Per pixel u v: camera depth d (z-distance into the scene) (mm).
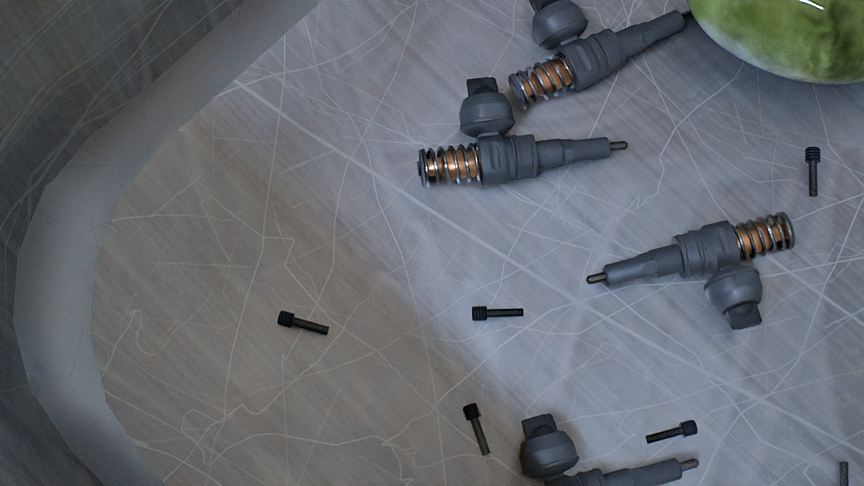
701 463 366
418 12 393
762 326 375
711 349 373
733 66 391
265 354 370
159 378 366
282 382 369
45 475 319
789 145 387
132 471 354
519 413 368
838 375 372
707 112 388
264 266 376
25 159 353
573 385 370
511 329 373
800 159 386
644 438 367
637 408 369
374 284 375
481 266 377
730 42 369
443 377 370
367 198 381
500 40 392
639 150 385
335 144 384
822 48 360
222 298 374
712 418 369
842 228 381
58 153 361
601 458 366
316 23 387
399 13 392
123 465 354
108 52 353
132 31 354
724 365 372
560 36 380
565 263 378
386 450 365
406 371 370
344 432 366
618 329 374
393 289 375
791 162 385
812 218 382
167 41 366
